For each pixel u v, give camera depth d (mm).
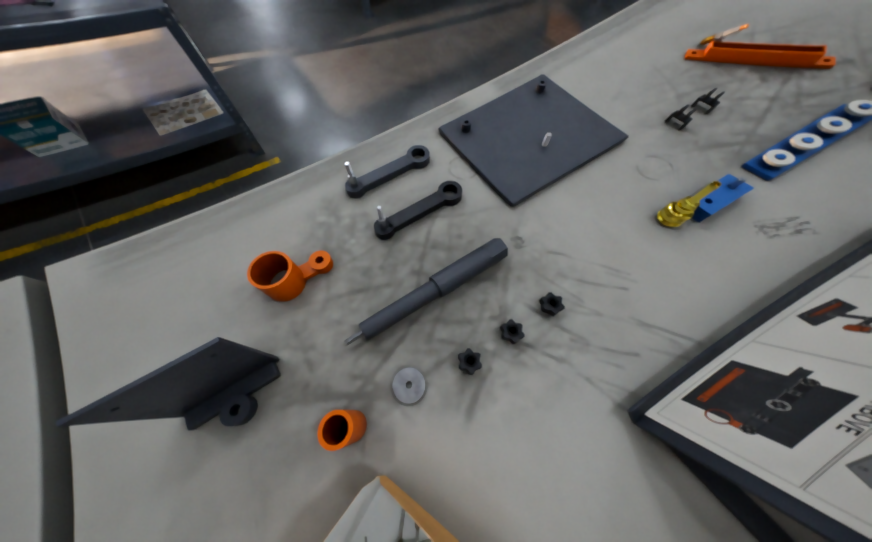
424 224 477
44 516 338
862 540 231
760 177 500
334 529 223
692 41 649
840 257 440
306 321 411
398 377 373
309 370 383
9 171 1396
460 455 341
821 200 479
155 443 355
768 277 429
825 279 408
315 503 326
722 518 322
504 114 566
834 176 496
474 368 361
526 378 374
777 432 289
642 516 321
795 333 362
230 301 425
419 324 406
